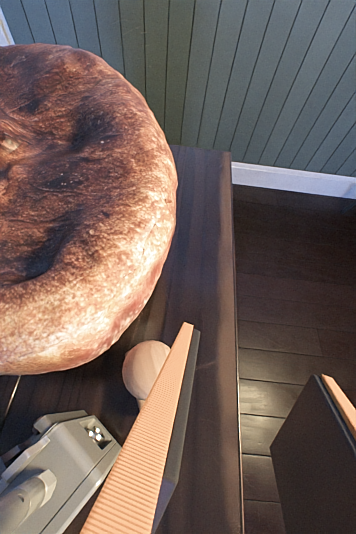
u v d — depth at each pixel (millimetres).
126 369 131
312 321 1201
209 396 190
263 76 1106
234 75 1112
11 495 69
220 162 327
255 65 1074
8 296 111
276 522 835
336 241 1460
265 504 855
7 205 137
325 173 1513
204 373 198
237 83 1138
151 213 127
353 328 1200
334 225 1522
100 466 102
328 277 1332
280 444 57
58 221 135
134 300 127
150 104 1254
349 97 1147
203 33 997
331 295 1280
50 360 110
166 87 1180
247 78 1117
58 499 91
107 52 1080
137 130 143
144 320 215
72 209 132
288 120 1261
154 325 214
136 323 213
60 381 187
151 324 214
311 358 1113
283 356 1108
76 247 119
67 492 92
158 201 131
